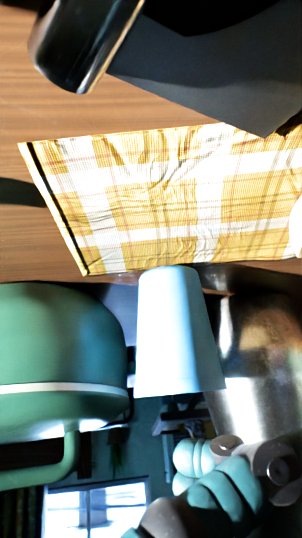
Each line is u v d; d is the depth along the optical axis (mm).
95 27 142
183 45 172
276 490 133
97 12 138
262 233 332
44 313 345
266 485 133
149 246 333
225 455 174
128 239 319
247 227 320
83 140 224
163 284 348
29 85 194
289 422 401
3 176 247
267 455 136
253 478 132
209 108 204
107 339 374
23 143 222
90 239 312
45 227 299
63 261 348
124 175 251
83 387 338
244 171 260
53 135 221
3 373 319
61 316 350
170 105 211
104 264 356
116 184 258
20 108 204
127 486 4512
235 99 201
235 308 439
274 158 251
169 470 4129
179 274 351
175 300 342
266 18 168
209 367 337
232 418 415
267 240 345
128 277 389
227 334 431
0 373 318
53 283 384
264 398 405
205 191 274
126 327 521
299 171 266
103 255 339
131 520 4399
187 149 237
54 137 223
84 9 138
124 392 384
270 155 248
